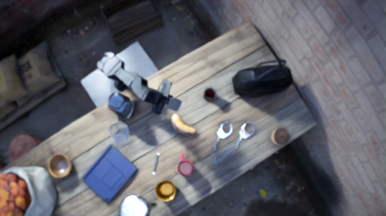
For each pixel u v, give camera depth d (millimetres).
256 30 1830
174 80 1674
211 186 1586
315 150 1965
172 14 2808
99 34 2762
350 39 1090
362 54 1070
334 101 1445
